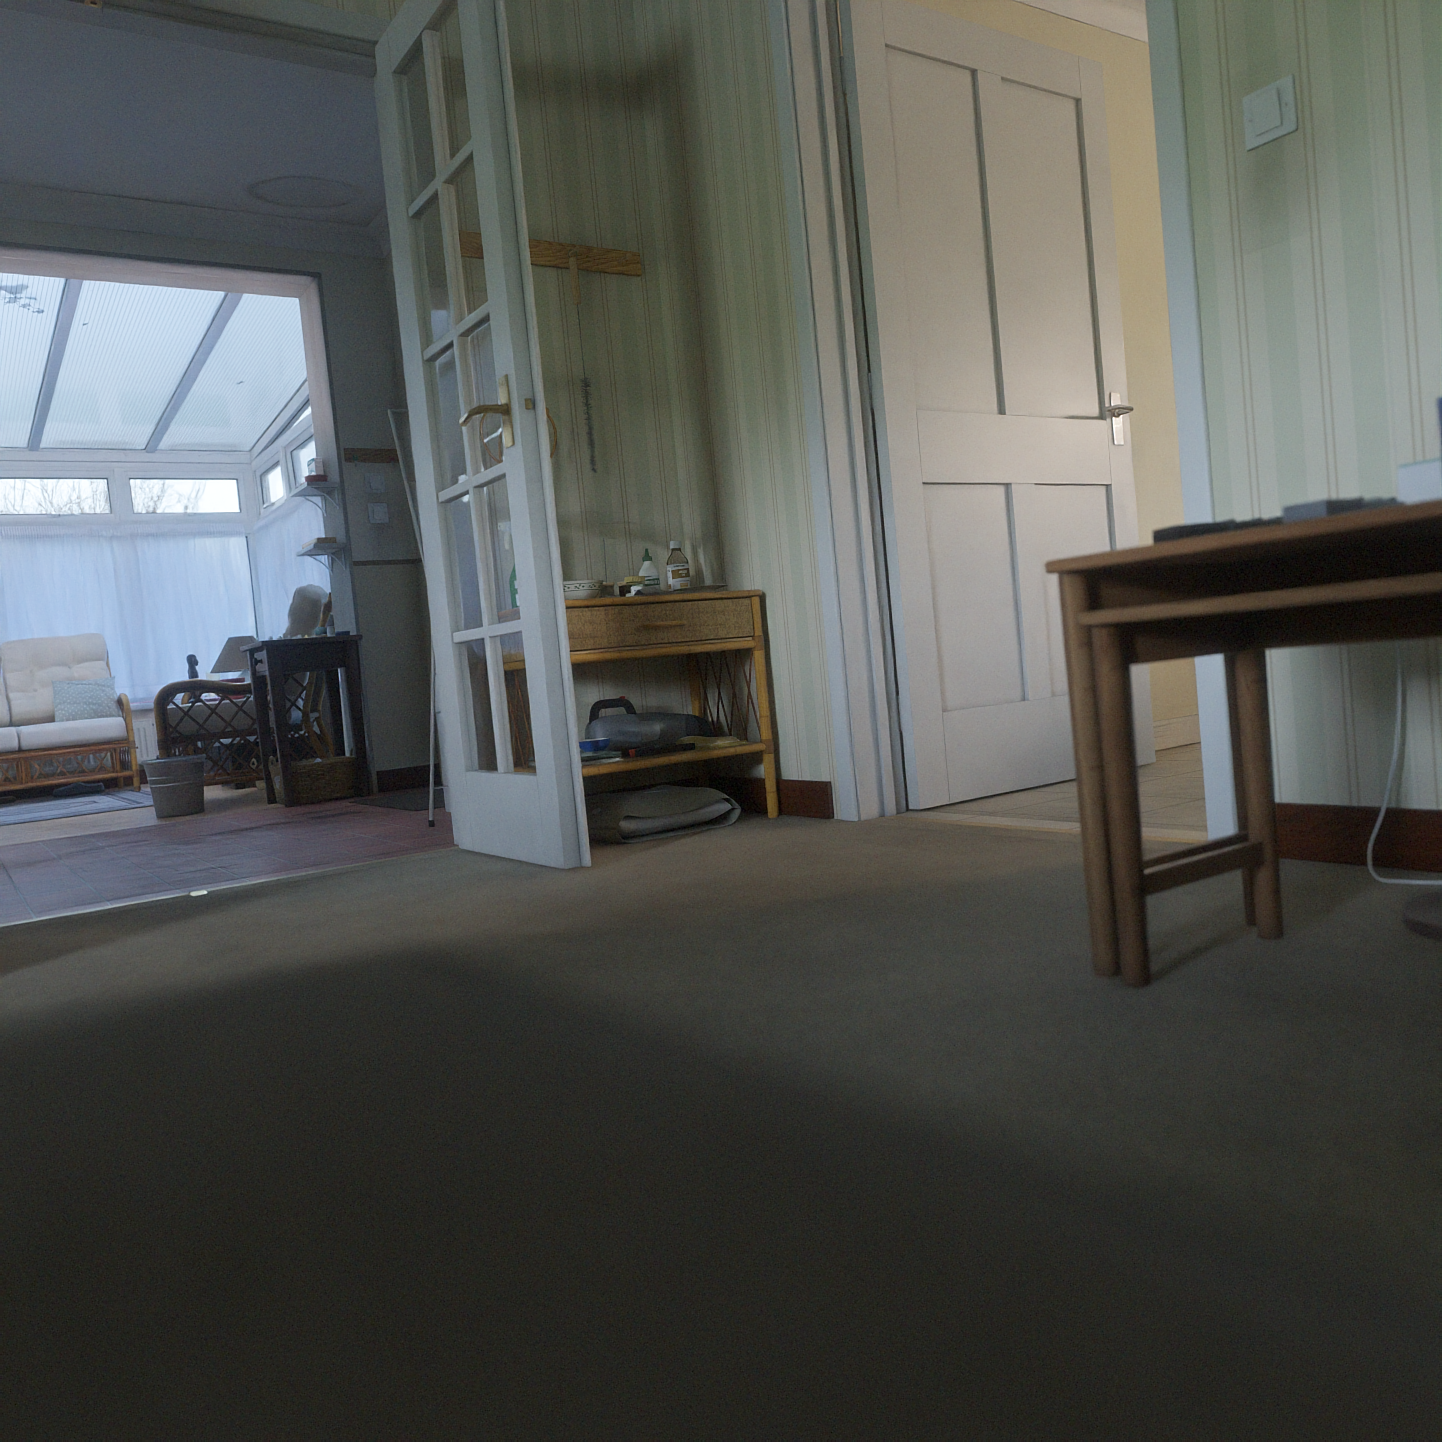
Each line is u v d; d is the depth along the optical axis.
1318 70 1.853
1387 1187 0.860
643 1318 0.101
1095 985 1.412
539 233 3.246
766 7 2.928
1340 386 1.876
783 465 3.063
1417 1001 1.250
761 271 3.054
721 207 3.167
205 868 3.238
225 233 4.884
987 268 3.185
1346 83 1.820
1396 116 1.766
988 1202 0.115
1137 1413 0.082
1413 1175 0.874
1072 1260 0.102
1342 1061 1.105
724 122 3.117
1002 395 3.201
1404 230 1.774
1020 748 3.213
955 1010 1.368
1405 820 1.847
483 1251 0.116
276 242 4.995
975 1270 0.101
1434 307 1.751
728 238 3.156
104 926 2.471
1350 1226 0.811
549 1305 0.105
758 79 2.983
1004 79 3.227
